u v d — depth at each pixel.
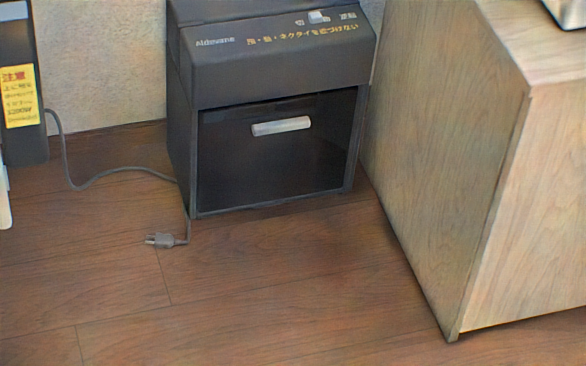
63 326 1.824
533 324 1.890
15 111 1.688
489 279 1.711
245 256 1.951
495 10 1.499
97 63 1.957
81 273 1.901
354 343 1.839
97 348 1.799
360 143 2.165
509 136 1.507
